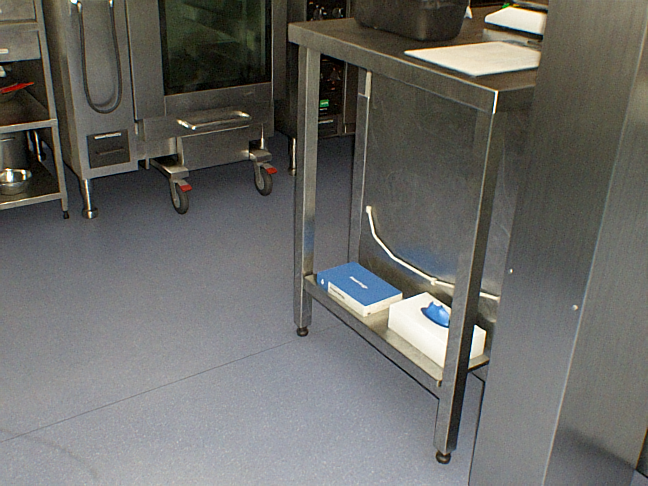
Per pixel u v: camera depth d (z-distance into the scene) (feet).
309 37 5.662
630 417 4.468
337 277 6.543
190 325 7.224
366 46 5.166
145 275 8.079
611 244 3.532
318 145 12.178
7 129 8.444
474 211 4.670
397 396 6.349
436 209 5.916
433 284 6.111
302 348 6.942
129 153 8.845
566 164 3.504
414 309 5.897
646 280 3.883
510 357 4.128
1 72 10.560
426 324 5.705
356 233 6.975
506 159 5.166
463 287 4.925
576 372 3.843
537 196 3.698
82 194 9.175
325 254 8.682
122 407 6.090
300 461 5.604
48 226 9.086
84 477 5.377
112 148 8.697
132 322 7.234
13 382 6.331
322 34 5.516
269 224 9.368
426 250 6.142
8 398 6.140
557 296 3.738
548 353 3.879
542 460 4.102
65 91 8.404
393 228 6.457
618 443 4.520
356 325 6.202
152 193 10.127
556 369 3.858
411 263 6.355
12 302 7.484
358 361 6.788
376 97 6.236
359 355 6.873
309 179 6.377
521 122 4.976
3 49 8.101
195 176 10.747
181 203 9.337
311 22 5.931
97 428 5.851
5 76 10.370
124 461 5.537
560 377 3.847
